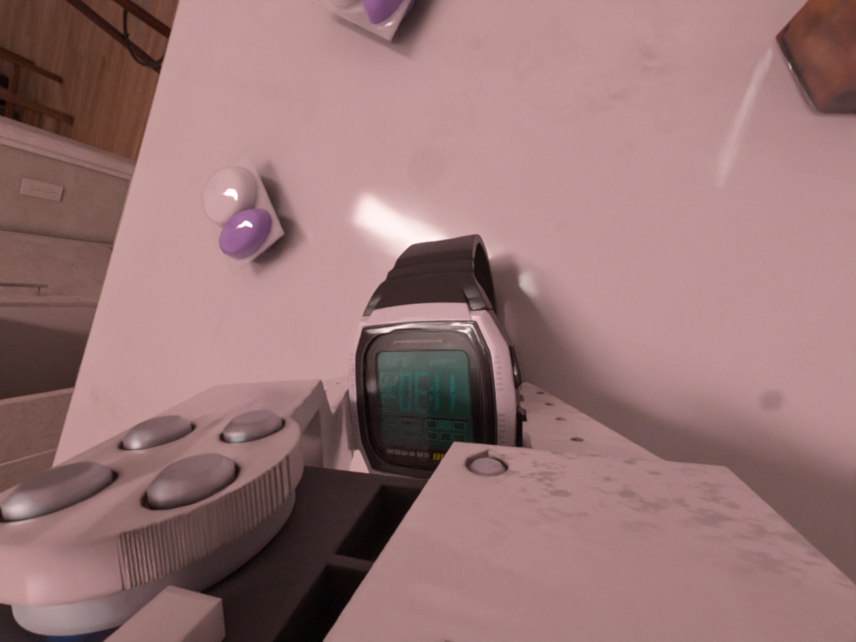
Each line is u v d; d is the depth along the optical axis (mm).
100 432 212
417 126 123
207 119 164
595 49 100
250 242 137
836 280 83
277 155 148
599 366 103
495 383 65
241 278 160
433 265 79
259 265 155
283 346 152
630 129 97
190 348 176
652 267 97
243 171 139
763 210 87
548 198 107
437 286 74
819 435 85
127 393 199
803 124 84
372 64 129
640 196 97
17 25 2198
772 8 85
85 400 217
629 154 98
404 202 126
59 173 1437
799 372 86
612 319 101
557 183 105
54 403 879
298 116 143
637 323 99
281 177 148
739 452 91
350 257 136
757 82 87
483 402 66
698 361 94
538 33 106
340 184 136
